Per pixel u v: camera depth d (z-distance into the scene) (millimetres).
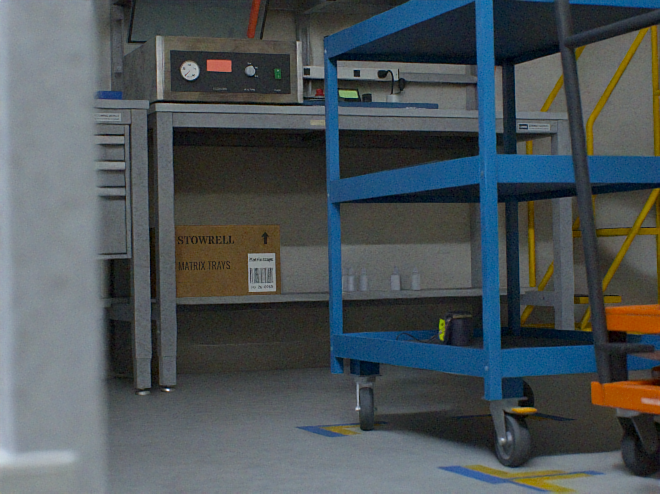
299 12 5269
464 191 3274
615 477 2481
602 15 2916
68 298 748
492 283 2600
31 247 741
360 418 3295
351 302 5202
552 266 5593
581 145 2446
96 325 753
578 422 3335
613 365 2482
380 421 3449
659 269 5779
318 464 2728
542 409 3646
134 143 4311
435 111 4746
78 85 752
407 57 3422
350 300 5201
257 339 5238
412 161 5482
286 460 2794
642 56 5875
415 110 4719
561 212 4923
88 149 753
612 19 2967
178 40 4450
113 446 3070
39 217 743
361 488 2424
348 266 5376
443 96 5536
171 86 4437
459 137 5492
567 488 2370
